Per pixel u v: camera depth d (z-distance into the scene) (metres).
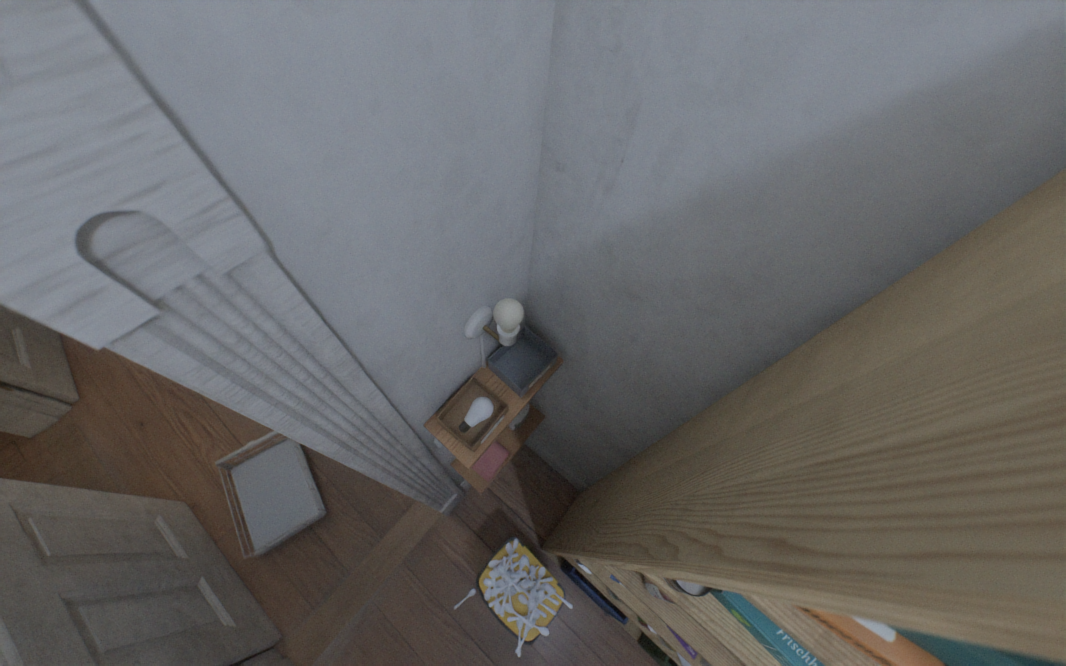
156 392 2.252
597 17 0.457
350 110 0.355
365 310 0.542
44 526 1.246
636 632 1.783
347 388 0.593
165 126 0.235
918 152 0.353
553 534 1.882
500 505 2.061
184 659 1.248
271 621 1.751
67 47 0.189
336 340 0.485
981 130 0.320
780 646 0.569
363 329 0.564
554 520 2.040
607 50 0.475
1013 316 0.237
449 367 0.910
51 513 1.308
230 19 0.255
